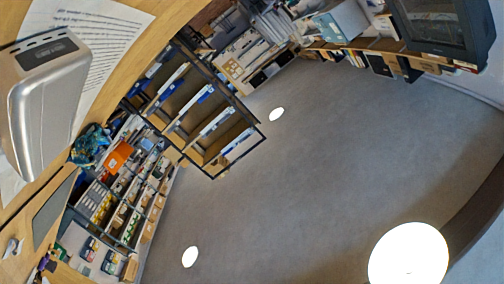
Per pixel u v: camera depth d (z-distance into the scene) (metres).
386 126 1.520
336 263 1.065
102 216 2.641
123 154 1.698
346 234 1.170
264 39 4.900
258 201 2.113
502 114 0.577
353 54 2.138
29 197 0.193
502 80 0.478
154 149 5.281
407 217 0.919
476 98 0.840
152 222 3.410
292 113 3.022
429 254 0.454
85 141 0.333
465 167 0.746
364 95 2.036
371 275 0.540
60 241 1.785
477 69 0.521
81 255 1.924
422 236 0.507
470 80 0.825
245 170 2.800
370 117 1.747
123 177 3.637
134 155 3.456
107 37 0.162
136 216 3.077
